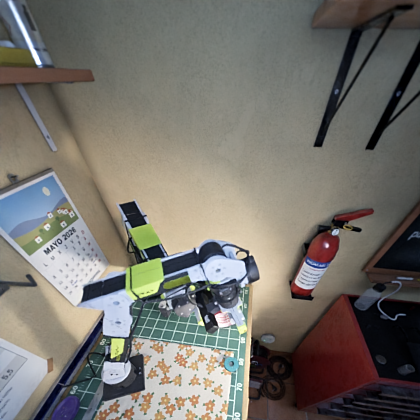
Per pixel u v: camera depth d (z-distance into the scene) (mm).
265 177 611
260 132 526
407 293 911
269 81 452
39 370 579
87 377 675
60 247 593
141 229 539
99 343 760
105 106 529
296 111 485
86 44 447
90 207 696
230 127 527
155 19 406
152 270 346
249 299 928
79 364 723
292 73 437
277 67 434
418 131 482
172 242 870
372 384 692
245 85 462
